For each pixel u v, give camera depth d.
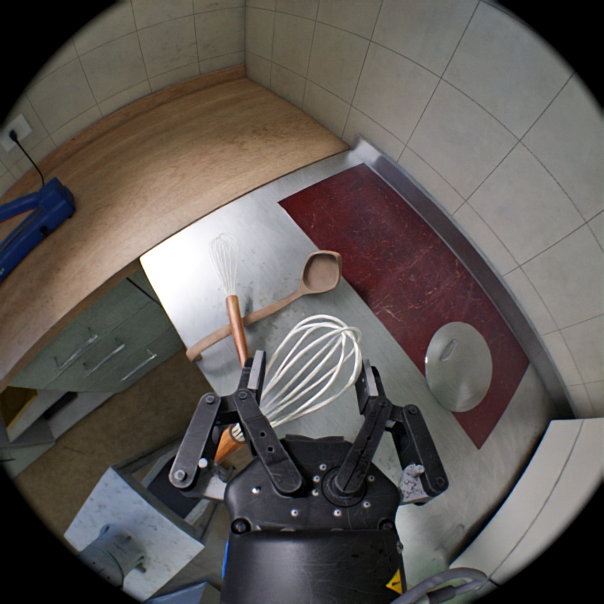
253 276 0.484
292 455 0.107
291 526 0.076
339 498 0.088
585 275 0.303
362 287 0.503
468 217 0.505
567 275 0.344
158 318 0.764
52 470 0.791
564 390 0.422
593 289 0.294
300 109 0.719
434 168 0.503
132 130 0.607
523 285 0.460
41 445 0.684
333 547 0.053
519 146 0.307
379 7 0.291
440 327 0.496
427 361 0.462
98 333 0.567
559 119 0.208
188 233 0.498
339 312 0.481
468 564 0.256
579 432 0.313
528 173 0.323
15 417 0.513
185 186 0.541
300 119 0.687
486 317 0.523
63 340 0.461
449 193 0.512
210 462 0.102
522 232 0.402
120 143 0.581
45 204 0.380
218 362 0.420
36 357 0.403
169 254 0.476
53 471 0.790
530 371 0.492
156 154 0.573
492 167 0.383
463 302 0.527
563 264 0.344
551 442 0.374
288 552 0.052
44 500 0.671
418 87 0.391
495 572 0.190
